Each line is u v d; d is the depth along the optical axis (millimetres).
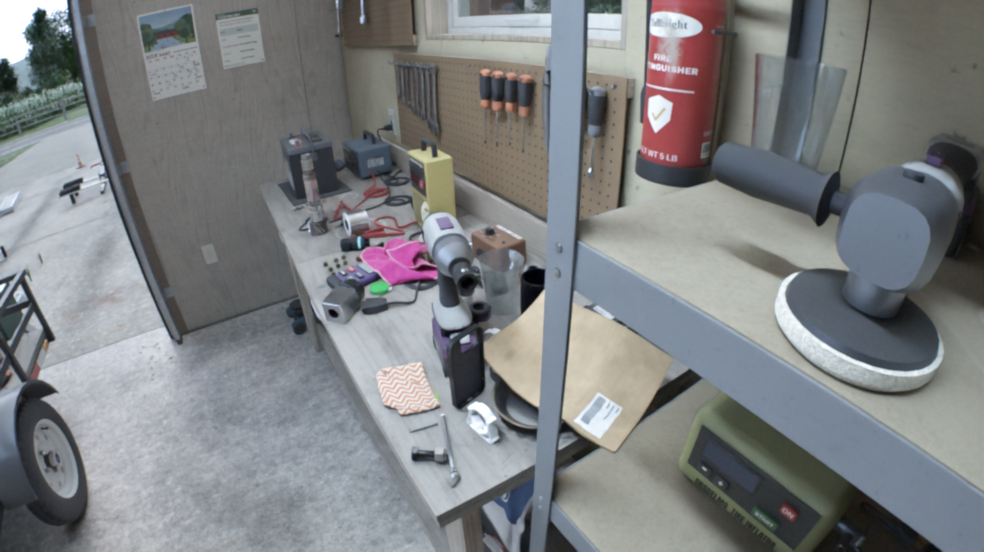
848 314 248
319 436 1850
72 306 2742
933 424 197
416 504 1412
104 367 2182
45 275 3194
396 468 1536
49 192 5705
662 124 643
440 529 1334
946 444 184
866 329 236
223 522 1464
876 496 212
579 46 316
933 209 186
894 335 229
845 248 232
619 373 773
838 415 229
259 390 2081
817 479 450
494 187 1337
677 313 324
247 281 2557
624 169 921
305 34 2136
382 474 1694
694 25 552
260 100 2168
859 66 475
